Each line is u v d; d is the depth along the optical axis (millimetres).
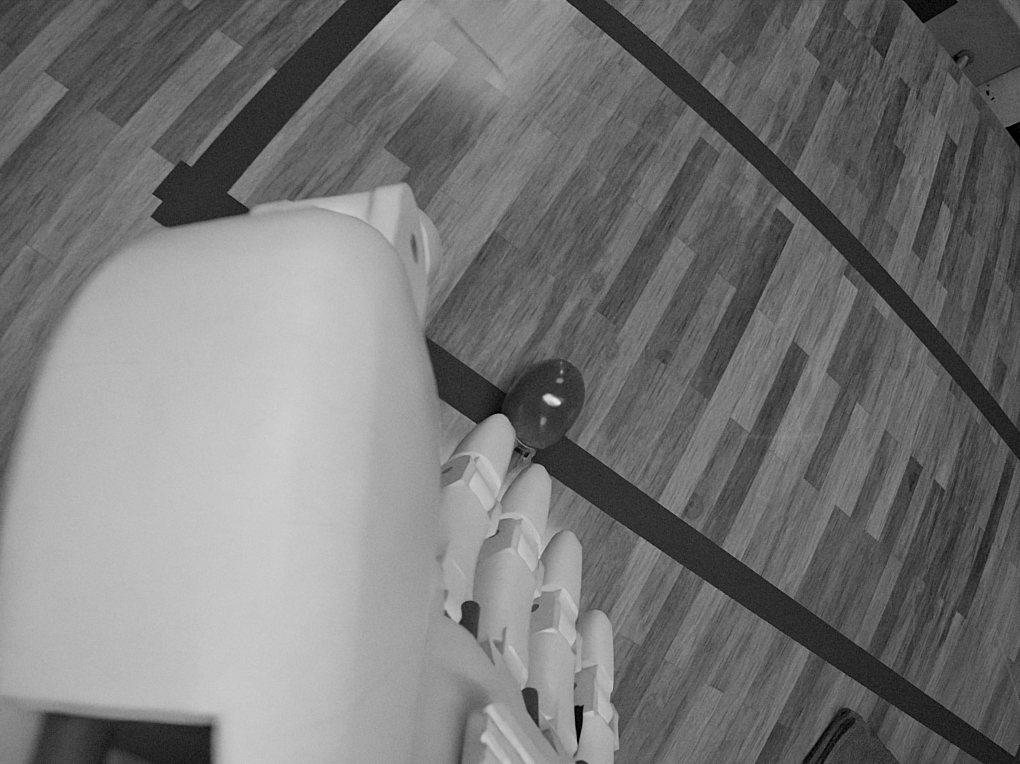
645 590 279
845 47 361
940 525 353
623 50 300
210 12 235
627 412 283
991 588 371
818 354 326
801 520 313
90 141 216
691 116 310
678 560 286
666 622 282
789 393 316
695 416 295
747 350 309
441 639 75
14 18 207
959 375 370
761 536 303
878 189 356
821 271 332
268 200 238
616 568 275
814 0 356
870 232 350
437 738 58
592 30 295
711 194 310
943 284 371
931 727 343
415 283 56
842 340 333
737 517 299
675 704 280
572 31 291
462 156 267
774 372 314
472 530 117
